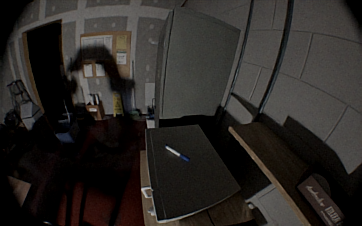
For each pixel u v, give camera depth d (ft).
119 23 4.686
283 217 0.716
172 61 1.667
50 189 1.603
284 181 0.547
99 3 3.389
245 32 1.580
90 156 4.058
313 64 0.646
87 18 3.587
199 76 1.964
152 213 0.918
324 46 0.461
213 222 1.169
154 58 6.740
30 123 2.260
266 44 1.233
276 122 1.209
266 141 1.016
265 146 0.937
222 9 2.054
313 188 0.325
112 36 4.929
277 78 1.165
